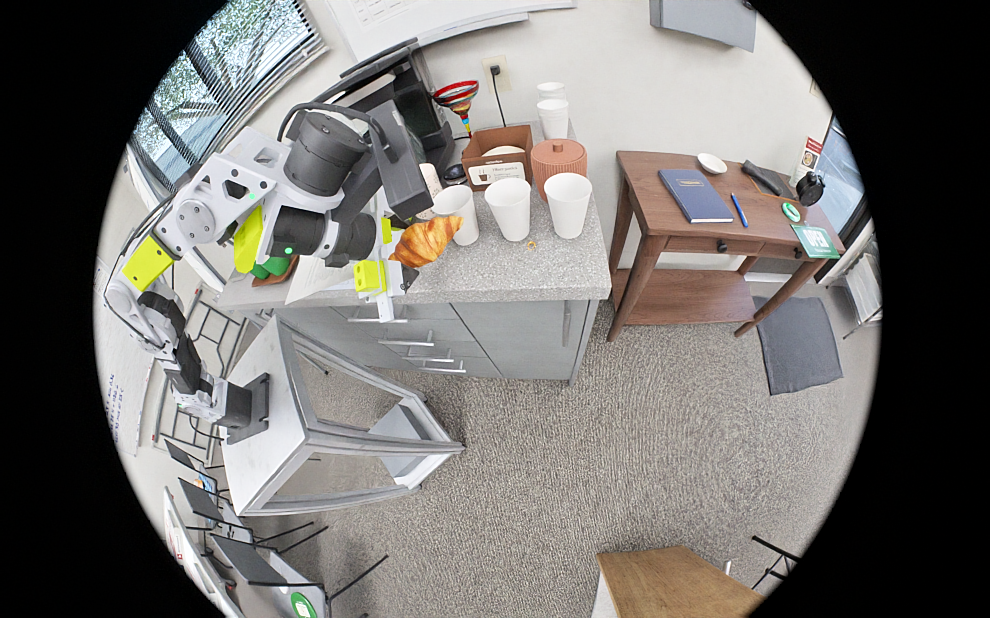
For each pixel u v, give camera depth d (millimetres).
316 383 1520
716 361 978
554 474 978
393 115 179
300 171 148
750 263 850
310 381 1541
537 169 401
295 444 338
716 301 930
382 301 293
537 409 1139
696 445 842
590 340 1227
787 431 655
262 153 146
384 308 291
